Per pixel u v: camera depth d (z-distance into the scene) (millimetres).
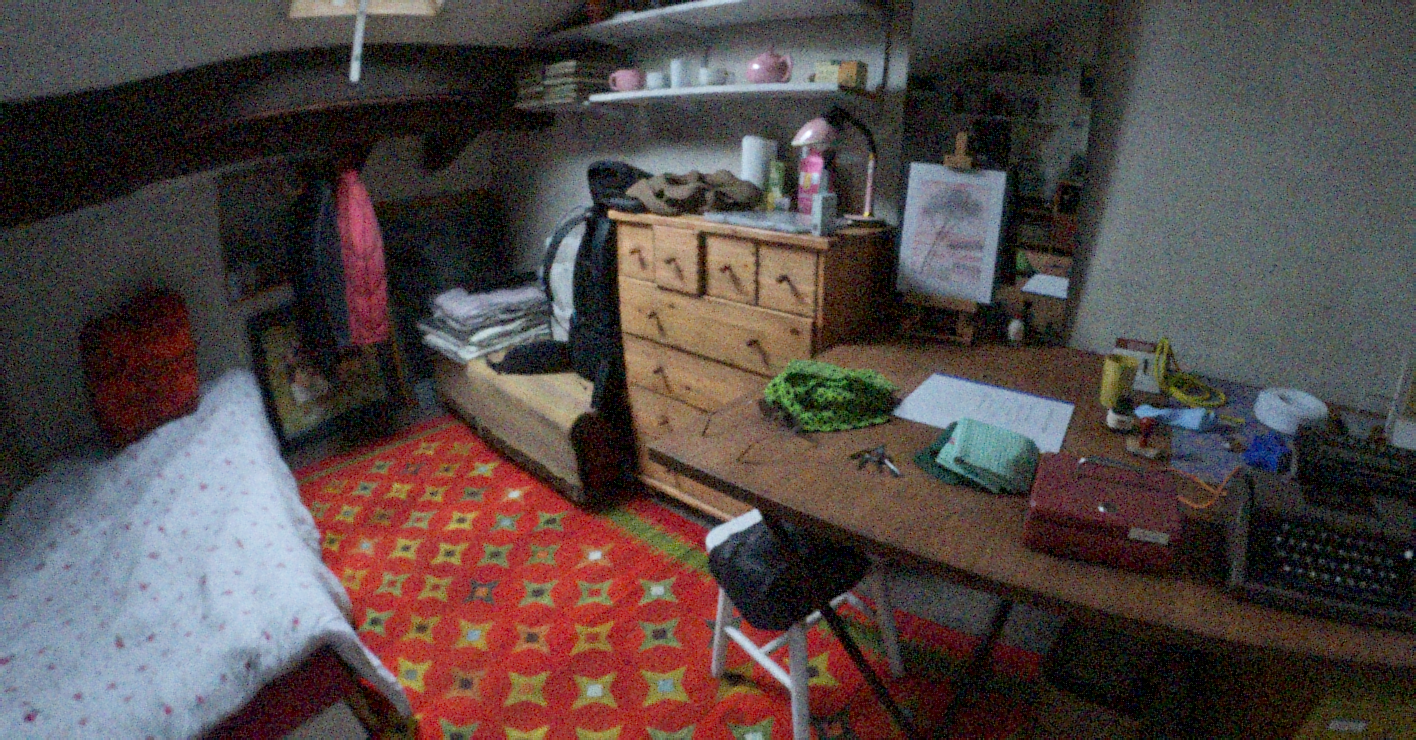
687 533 1673
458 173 2226
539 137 2222
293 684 468
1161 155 1324
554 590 1310
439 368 1974
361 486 1431
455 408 1972
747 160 1653
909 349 1390
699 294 1455
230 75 634
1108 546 655
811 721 1097
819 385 1003
